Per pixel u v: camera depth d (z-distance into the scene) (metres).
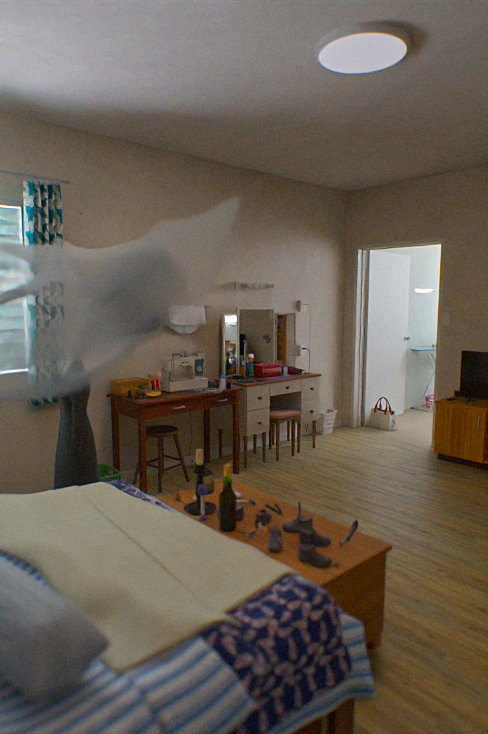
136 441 4.288
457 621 2.400
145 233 4.158
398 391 6.633
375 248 5.684
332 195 5.650
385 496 3.929
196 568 1.784
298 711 1.524
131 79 2.868
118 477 3.863
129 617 1.401
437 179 5.018
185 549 1.920
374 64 2.603
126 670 1.243
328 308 5.789
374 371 6.152
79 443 2.960
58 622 1.174
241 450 5.088
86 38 2.419
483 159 4.485
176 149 4.201
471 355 4.647
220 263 4.700
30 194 3.336
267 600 1.581
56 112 3.375
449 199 4.946
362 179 5.234
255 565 1.796
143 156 4.081
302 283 5.462
